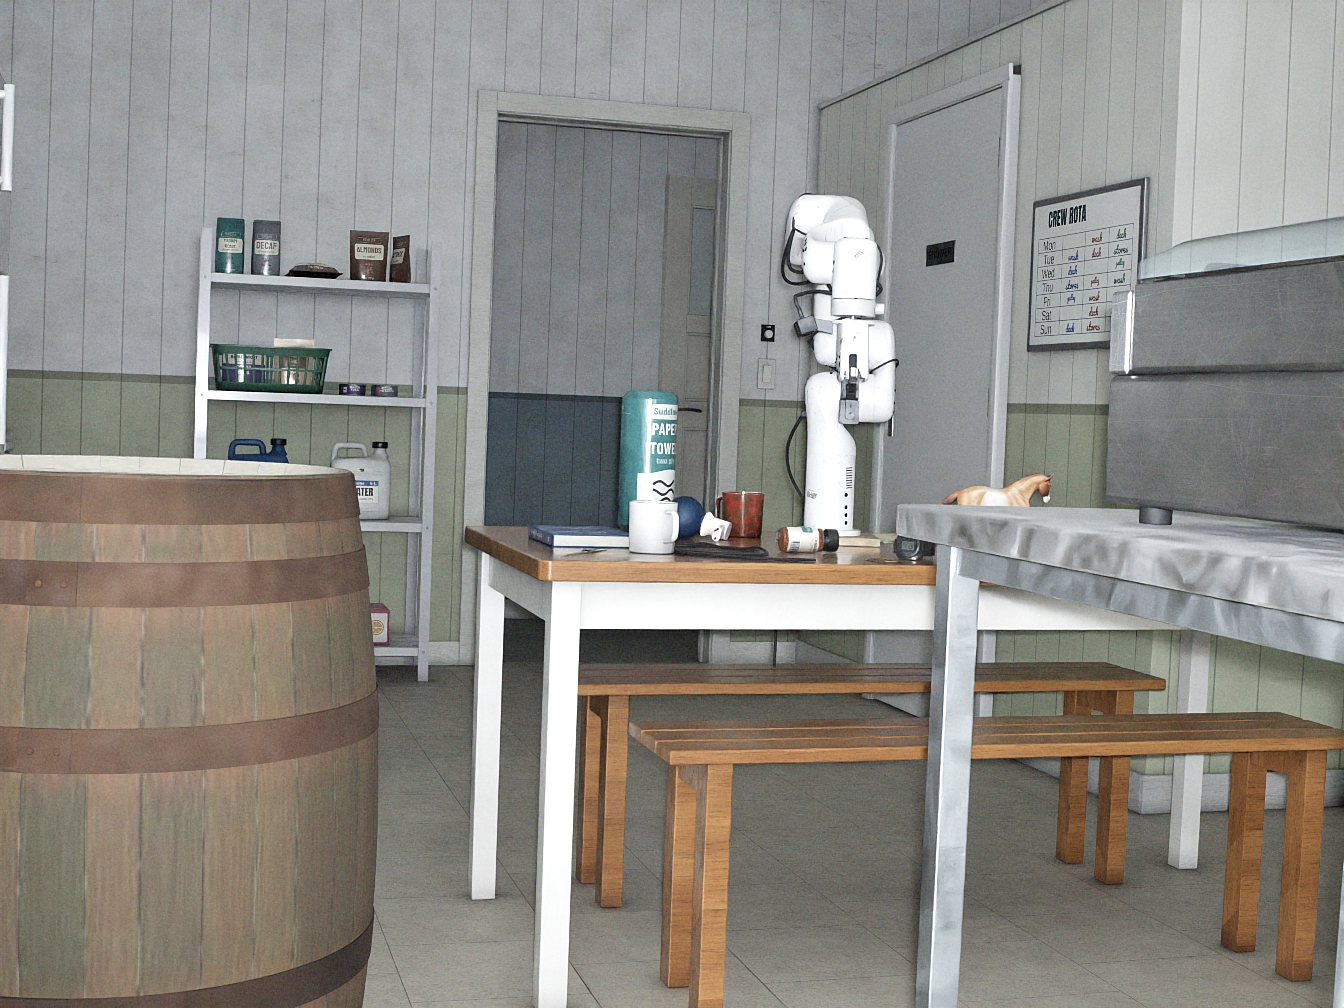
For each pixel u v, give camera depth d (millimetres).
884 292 6059
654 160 8140
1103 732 3027
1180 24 4341
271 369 5976
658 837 3997
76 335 6109
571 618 2769
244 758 1918
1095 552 1278
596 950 3134
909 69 5965
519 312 8005
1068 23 4901
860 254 2917
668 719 5555
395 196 6389
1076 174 4842
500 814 4162
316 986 2023
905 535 1615
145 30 6114
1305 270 1218
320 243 6324
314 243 6319
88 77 6070
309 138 6292
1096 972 3106
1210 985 3049
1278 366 1249
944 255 5611
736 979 3001
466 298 6483
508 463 8030
